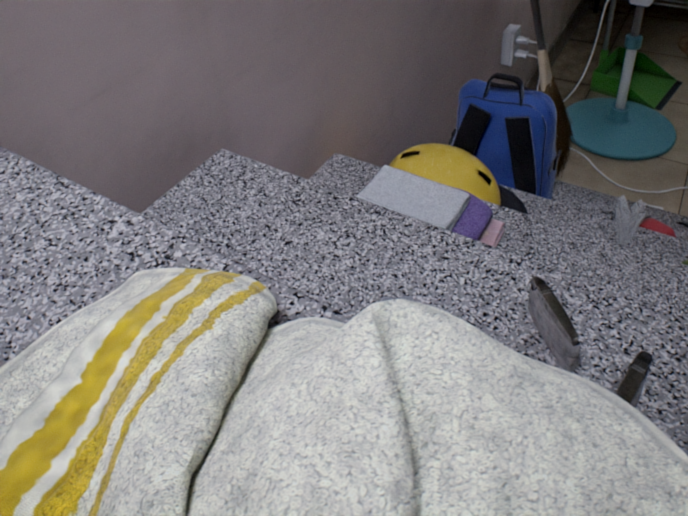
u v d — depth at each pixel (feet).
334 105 3.559
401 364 0.732
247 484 0.621
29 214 1.365
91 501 0.714
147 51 2.253
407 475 0.607
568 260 2.588
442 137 5.354
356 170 3.269
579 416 0.728
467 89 4.102
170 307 0.953
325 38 3.304
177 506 0.629
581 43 9.178
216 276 1.026
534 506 0.632
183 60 2.422
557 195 4.639
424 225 2.034
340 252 1.965
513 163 3.970
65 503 0.722
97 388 0.855
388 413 0.637
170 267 1.180
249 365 0.887
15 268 1.220
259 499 0.599
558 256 2.613
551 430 0.695
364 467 0.595
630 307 1.678
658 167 6.559
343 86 3.600
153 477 0.652
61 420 0.818
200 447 0.692
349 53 3.571
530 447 0.671
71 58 1.984
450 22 4.876
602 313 1.670
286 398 0.683
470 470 0.646
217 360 0.808
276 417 0.670
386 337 0.742
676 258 3.272
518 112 3.883
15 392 0.866
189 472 0.669
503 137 4.020
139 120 2.296
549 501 0.639
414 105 4.623
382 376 0.664
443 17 4.721
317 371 0.689
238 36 2.677
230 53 2.657
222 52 2.611
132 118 2.264
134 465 0.686
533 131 3.867
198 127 2.589
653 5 10.081
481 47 5.726
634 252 2.591
